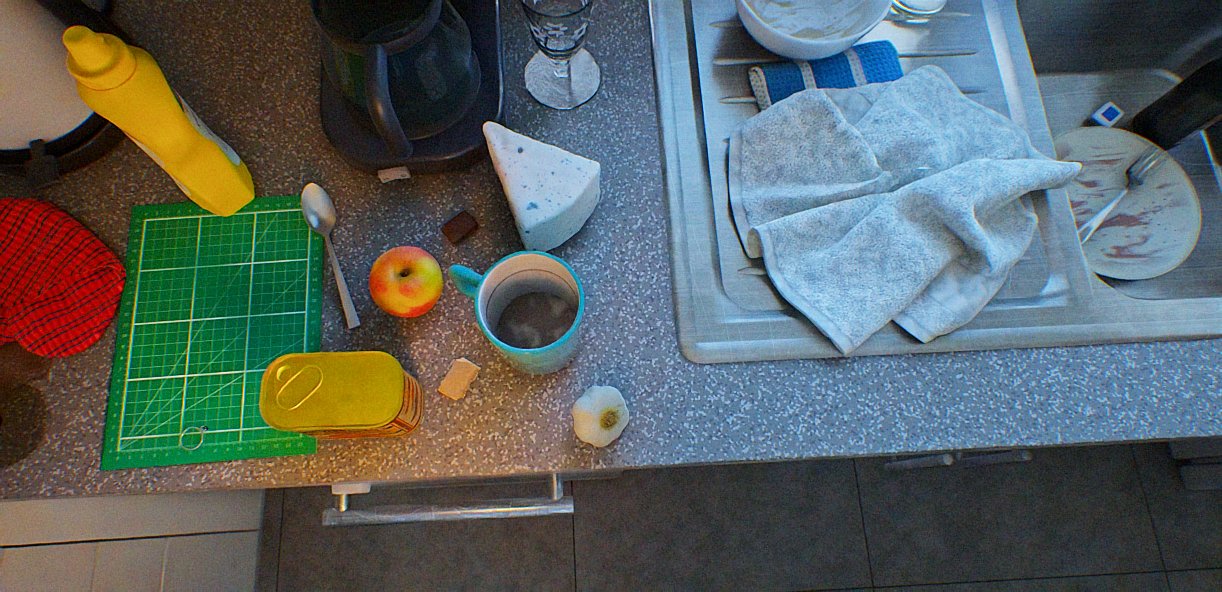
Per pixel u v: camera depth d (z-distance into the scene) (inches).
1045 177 23.39
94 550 33.48
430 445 22.50
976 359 23.42
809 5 27.29
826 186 24.53
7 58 21.38
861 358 23.41
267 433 22.49
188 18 27.18
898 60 26.51
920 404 22.97
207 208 24.19
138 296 23.80
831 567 55.15
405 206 24.92
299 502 56.35
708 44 27.16
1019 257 24.14
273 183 25.15
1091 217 32.00
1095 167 32.75
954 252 23.43
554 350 19.88
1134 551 55.63
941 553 55.51
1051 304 23.91
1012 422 22.82
